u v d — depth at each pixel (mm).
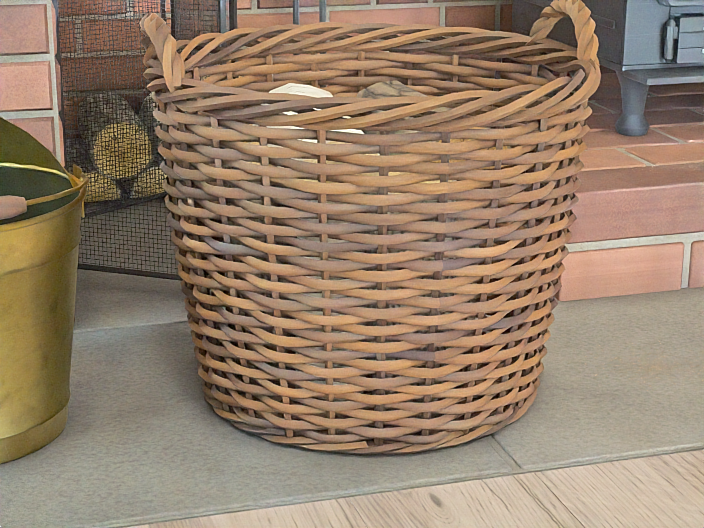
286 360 1372
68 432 1460
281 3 2542
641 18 2044
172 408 1519
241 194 1324
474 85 1652
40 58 1636
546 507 1316
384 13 2605
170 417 1497
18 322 1342
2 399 1362
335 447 1402
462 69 1651
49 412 1418
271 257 1335
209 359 1463
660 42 2064
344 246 1303
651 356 1666
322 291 1332
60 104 1667
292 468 1382
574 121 1400
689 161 1983
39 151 1490
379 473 1372
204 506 1306
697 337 1727
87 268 1885
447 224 1302
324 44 1670
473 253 1327
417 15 2624
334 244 1303
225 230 1346
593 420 1492
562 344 1703
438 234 1311
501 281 1363
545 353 1515
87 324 1766
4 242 1299
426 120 1251
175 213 1434
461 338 1370
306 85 1577
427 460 1399
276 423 1412
